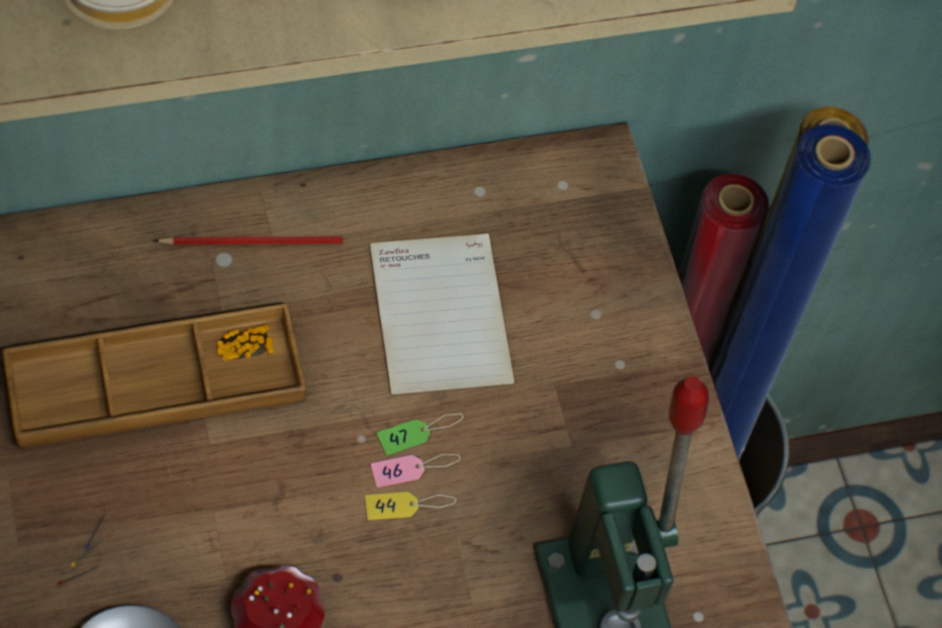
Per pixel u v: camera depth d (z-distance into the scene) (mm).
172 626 1665
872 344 2516
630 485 1607
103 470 1742
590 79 1891
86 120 1771
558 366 1825
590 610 1701
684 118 1984
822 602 2693
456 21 1348
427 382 1804
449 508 1750
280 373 1794
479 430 1788
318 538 1728
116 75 1307
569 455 1784
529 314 1848
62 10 1328
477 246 1875
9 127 1754
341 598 1703
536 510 1756
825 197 1771
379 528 1736
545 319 1847
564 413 1803
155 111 1782
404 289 1847
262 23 1335
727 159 2067
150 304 1823
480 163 1923
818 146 1766
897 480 2789
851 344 2503
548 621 1708
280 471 1755
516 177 1919
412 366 1810
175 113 1791
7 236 1845
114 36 1321
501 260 1874
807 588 2701
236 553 1715
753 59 1924
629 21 1366
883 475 2791
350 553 1723
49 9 1327
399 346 1819
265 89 1791
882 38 1944
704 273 1987
